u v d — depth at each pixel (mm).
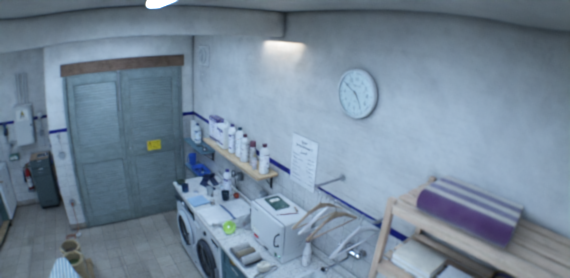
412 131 1584
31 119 3620
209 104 3815
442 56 1366
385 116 1723
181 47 3969
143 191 4190
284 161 2627
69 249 2786
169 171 4359
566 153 869
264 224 2366
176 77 4046
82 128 3458
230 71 3233
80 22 1506
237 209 3037
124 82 3644
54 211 3937
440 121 1434
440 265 1226
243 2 1767
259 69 2758
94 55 3309
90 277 2621
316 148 2257
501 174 1166
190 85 4198
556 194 910
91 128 3540
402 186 1679
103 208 3864
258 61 2754
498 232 878
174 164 4376
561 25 749
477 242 947
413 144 1589
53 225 3588
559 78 863
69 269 1859
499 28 1070
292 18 2281
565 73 840
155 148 4131
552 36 858
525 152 1046
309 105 2266
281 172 2685
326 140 2165
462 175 1354
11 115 3458
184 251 3634
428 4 1149
